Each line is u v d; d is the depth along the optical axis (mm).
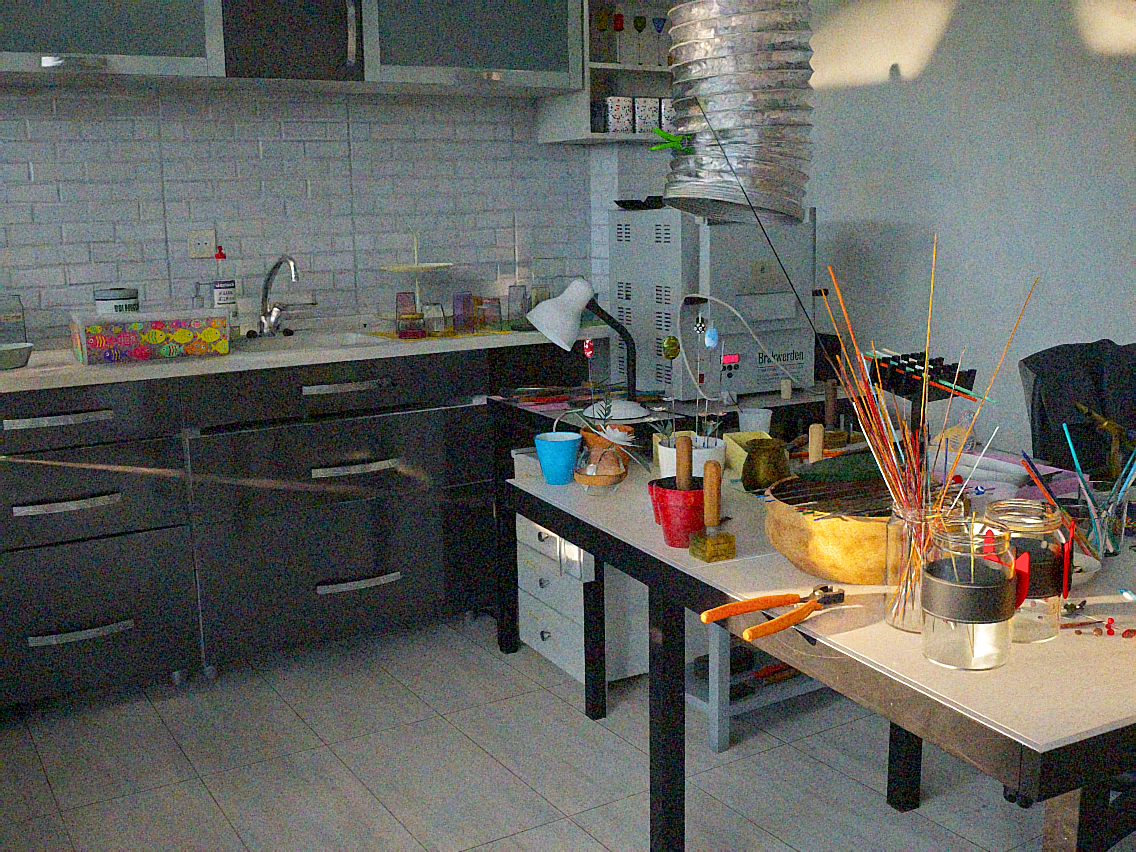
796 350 3230
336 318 3805
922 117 3387
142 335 2990
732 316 3041
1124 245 2890
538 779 2647
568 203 4217
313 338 3573
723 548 1734
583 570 2834
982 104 3203
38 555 2878
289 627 3241
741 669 2946
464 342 3402
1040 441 2386
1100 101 2898
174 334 3030
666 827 2189
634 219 3189
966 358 3354
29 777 2680
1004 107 3143
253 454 3096
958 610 1288
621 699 3073
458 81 3587
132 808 2536
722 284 3020
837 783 2594
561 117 3968
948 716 1219
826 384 2498
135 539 2999
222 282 3448
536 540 3232
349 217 3795
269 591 3196
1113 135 2879
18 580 2861
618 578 3055
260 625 3196
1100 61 2884
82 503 2881
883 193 3550
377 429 3273
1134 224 2860
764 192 1796
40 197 3300
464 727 2924
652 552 1786
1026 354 3178
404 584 3410
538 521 2153
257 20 3242
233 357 3074
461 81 3593
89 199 3371
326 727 2935
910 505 1421
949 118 3305
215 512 3064
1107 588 1567
